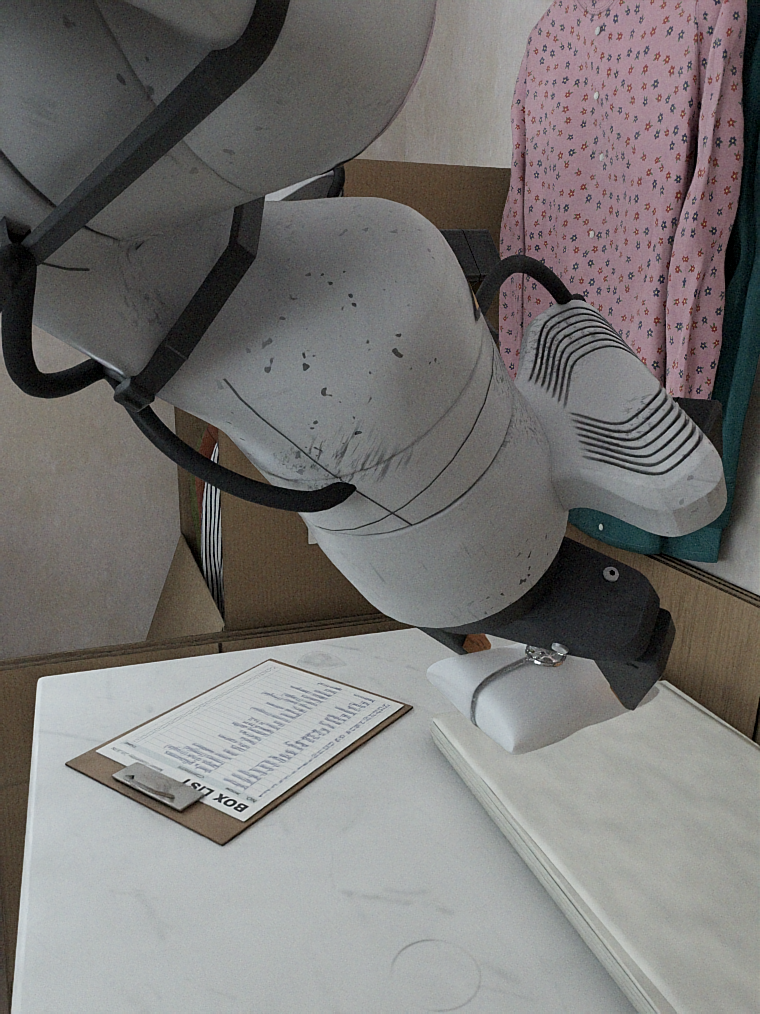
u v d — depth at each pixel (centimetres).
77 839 76.9
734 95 88.6
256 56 10.6
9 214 13.7
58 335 16.1
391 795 83.9
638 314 103.2
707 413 28.5
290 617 149.4
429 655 115.8
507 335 135.7
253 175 13.6
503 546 22.9
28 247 13.4
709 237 92.2
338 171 36.2
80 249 15.1
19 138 12.5
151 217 14.4
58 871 72.7
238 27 10.2
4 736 131.0
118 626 206.8
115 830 78.2
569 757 85.8
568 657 36.1
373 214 19.0
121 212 14.0
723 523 103.0
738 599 104.6
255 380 17.6
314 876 72.3
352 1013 58.9
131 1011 59.0
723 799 79.2
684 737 90.0
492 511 22.0
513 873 73.0
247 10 10.1
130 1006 59.4
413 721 98.2
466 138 171.7
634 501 23.0
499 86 157.7
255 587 145.8
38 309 15.5
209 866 73.4
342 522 21.3
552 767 83.8
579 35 111.9
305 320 17.6
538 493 23.2
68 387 17.5
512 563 23.6
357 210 19.2
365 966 62.9
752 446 105.2
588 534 127.6
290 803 82.4
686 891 67.0
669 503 22.5
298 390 17.6
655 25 96.8
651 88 97.6
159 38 11.3
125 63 11.6
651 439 23.3
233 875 72.4
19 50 11.7
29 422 188.8
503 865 74.0
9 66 11.8
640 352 102.8
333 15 11.1
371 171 132.7
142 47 11.4
